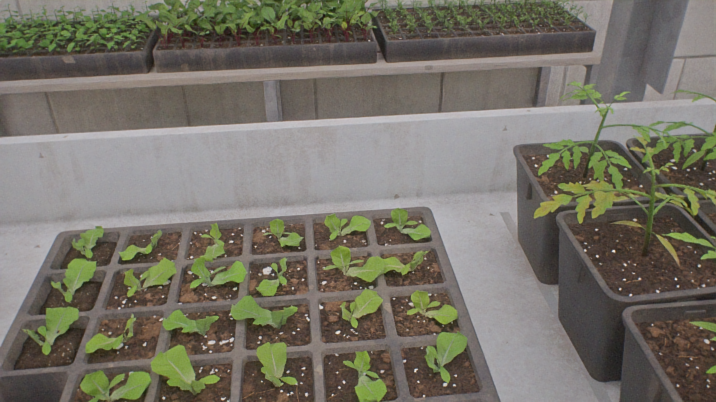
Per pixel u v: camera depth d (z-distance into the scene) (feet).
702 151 1.517
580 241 1.323
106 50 4.850
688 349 1.065
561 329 1.450
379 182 1.863
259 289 1.304
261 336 1.210
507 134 1.818
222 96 6.218
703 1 6.200
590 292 1.244
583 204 1.186
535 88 6.448
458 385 1.104
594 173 1.562
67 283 1.319
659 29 1.751
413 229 1.489
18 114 6.094
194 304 1.274
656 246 1.306
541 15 5.236
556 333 1.440
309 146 1.771
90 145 1.698
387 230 1.501
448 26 5.023
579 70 6.478
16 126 6.161
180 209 1.841
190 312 1.270
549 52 5.165
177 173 1.774
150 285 1.339
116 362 1.145
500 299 1.539
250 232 1.481
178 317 1.237
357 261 1.362
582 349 1.348
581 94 1.516
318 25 4.928
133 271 1.378
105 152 1.714
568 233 1.302
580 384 1.316
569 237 1.292
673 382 1.000
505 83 6.467
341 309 1.274
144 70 4.890
